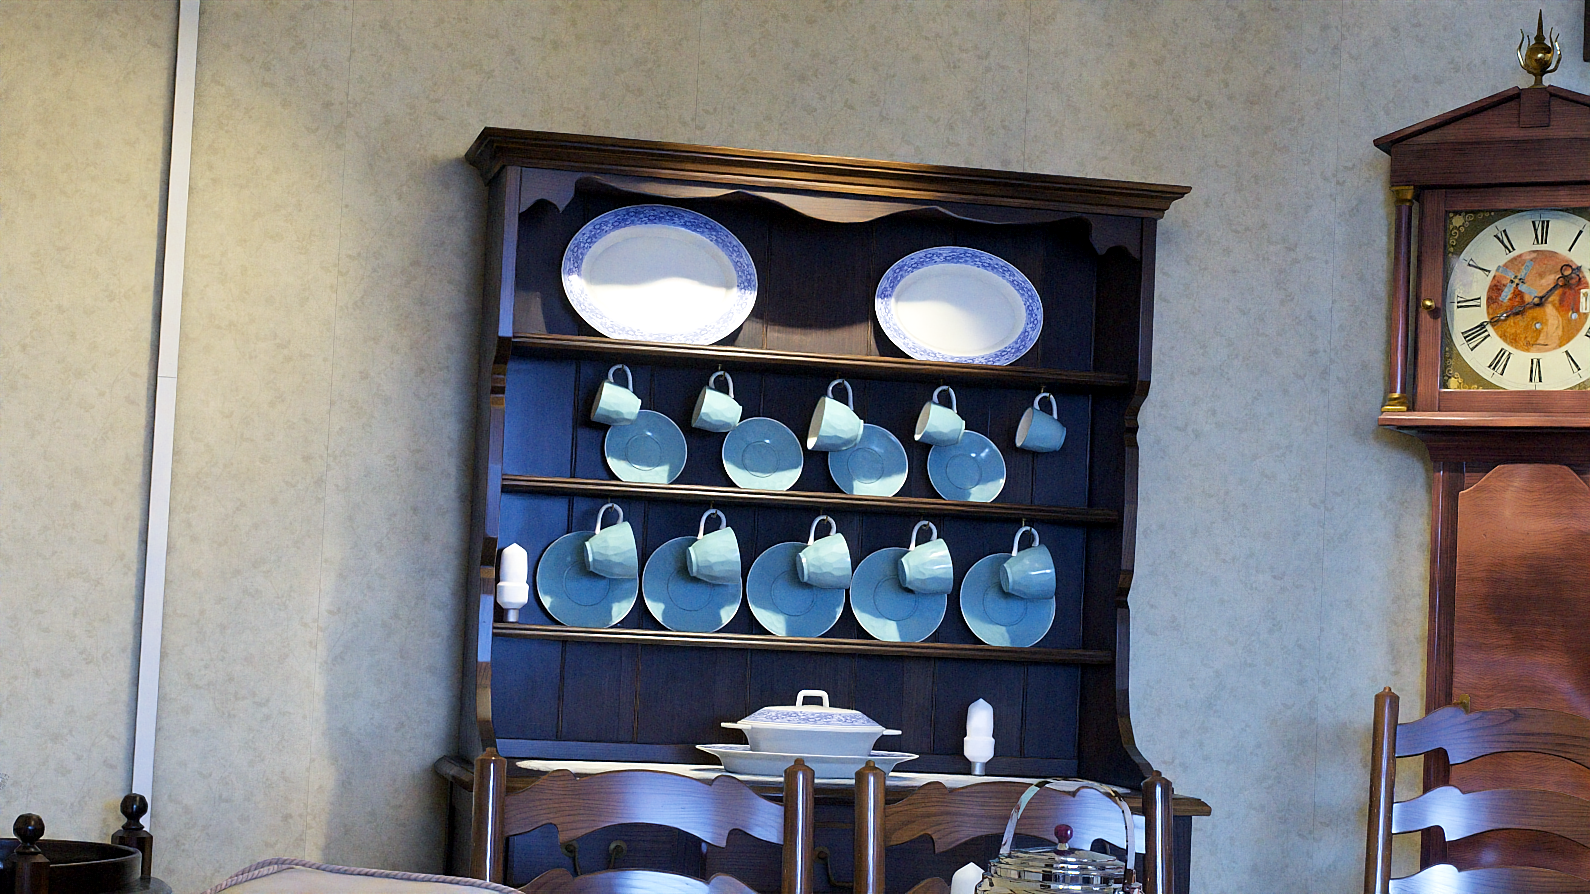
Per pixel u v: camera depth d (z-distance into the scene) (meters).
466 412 4.194
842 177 4.082
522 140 3.964
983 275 4.338
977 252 4.335
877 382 4.305
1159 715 4.415
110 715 4.057
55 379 4.063
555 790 3.073
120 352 4.086
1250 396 4.476
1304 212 4.513
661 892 3.085
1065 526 4.362
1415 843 4.501
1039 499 4.354
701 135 4.296
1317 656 4.480
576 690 4.178
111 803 4.051
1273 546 4.472
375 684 4.144
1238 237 4.485
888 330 4.265
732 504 4.233
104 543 4.067
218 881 4.080
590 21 4.266
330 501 4.143
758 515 4.253
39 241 4.068
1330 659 4.484
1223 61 4.494
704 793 3.112
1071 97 4.434
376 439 4.162
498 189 4.067
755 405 4.260
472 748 3.967
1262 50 4.510
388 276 4.178
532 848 3.722
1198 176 4.475
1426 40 4.576
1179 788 4.417
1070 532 4.363
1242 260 4.485
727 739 4.225
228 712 4.095
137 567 4.076
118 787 4.055
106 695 4.057
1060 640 4.351
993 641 4.282
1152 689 4.415
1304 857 4.458
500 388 4.015
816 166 4.059
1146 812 3.224
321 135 4.167
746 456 4.241
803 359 4.111
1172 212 4.462
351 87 4.180
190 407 4.104
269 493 4.124
